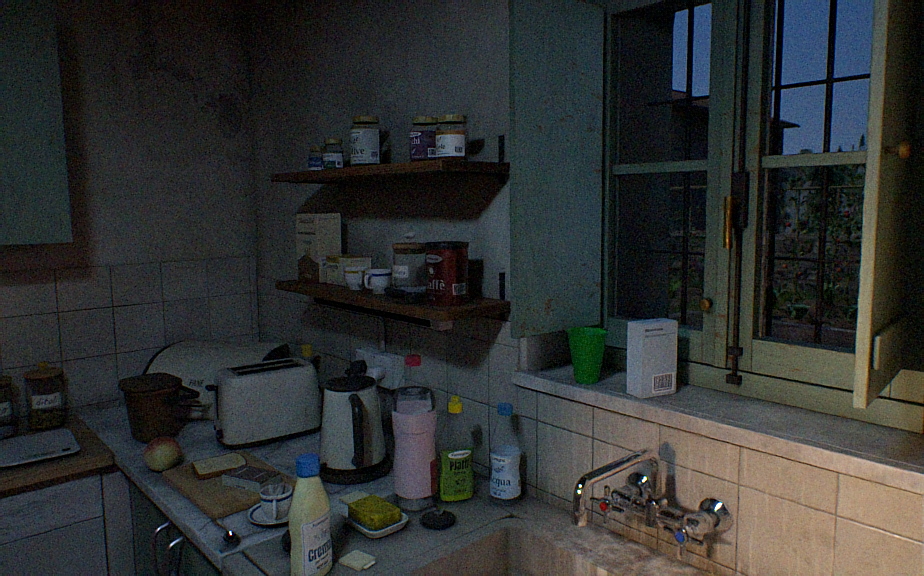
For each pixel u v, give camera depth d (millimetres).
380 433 1580
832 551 998
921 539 910
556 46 1315
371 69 1799
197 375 2025
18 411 1963
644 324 1229
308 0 2013
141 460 1681
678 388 1310
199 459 1684
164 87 2173
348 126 1905
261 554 1223
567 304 1394
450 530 1306
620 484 1281
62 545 1704
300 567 1113
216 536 1291
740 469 1096
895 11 828
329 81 1961
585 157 1391
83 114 2026
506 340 1482
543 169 1320
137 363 2173
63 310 2021
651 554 1210
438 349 1666
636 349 1246
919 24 965
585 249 1414
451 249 1391
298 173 1733
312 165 1838
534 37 1278
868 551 961
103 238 2089
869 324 842
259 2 2249
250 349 2119
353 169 1537
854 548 975
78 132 2021
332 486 1515
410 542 1261
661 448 1206
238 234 2375
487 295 1530
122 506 1803
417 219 1701
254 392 1749
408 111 1694
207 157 2284
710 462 1136
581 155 1383
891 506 934
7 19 1641
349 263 1737
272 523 1306
